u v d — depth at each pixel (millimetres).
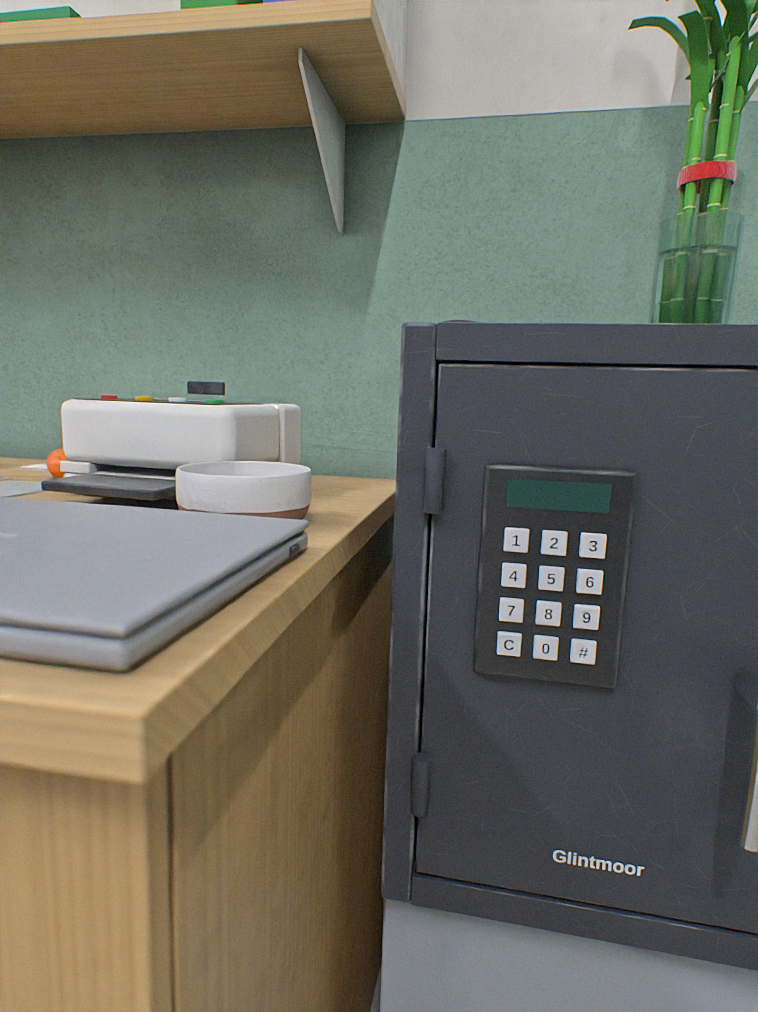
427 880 559
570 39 750
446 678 527
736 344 444
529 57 761
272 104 764
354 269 841
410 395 493
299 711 460
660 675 493
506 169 786
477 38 769
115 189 885
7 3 872
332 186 772
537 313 806
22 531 402
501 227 798
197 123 827
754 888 506
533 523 485
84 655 255
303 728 474
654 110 746
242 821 362
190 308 893
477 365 482
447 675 527
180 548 371
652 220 764
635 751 507
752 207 743
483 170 791
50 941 279
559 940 566
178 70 692
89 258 909
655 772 506
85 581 304
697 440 460
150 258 892
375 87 714
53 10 650
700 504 467
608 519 474
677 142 746
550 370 472
